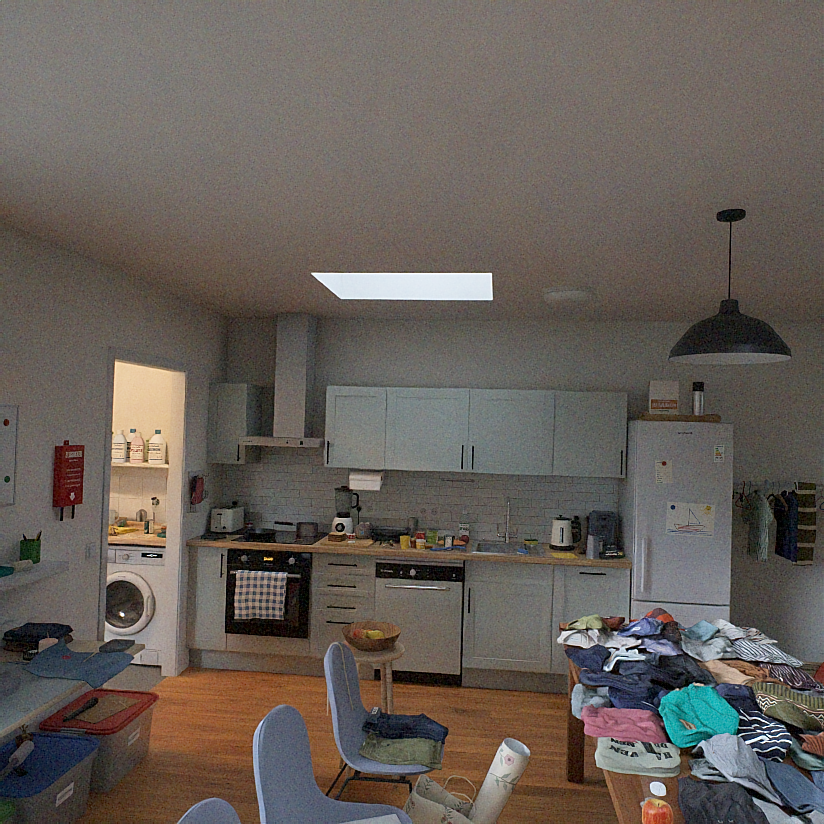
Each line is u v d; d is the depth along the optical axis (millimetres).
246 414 5043
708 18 1364
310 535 5061
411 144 2013
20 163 2255
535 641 4533
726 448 4342
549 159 2095
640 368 5050
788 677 2764
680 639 3109
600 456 4745
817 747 2069
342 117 1850
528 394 4803
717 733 2136
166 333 4409
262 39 1485
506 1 1329
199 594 4805
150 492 5461
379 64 1574
